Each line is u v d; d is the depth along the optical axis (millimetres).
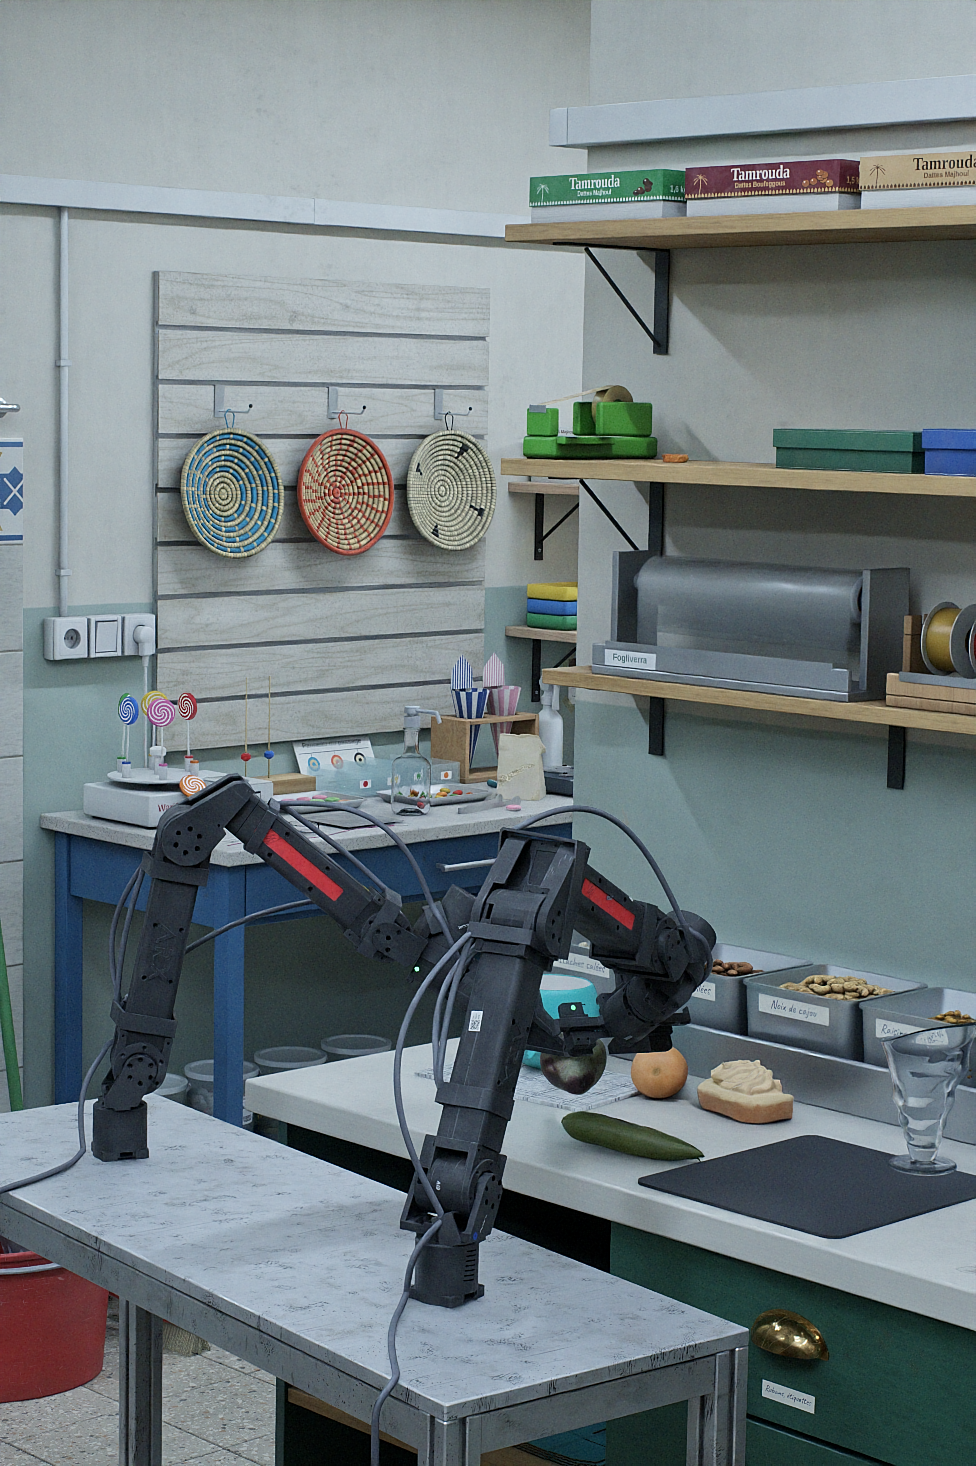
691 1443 2664
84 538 5537
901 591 3499
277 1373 2651
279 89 5766
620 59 3844
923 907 3571
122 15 5482
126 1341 3506
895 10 3509
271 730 5887
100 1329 4992
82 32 5422
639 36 3817
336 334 5922
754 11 3670
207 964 5854
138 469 5612
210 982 5864
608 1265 3987
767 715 3734
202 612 5732
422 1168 2695
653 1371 2585
